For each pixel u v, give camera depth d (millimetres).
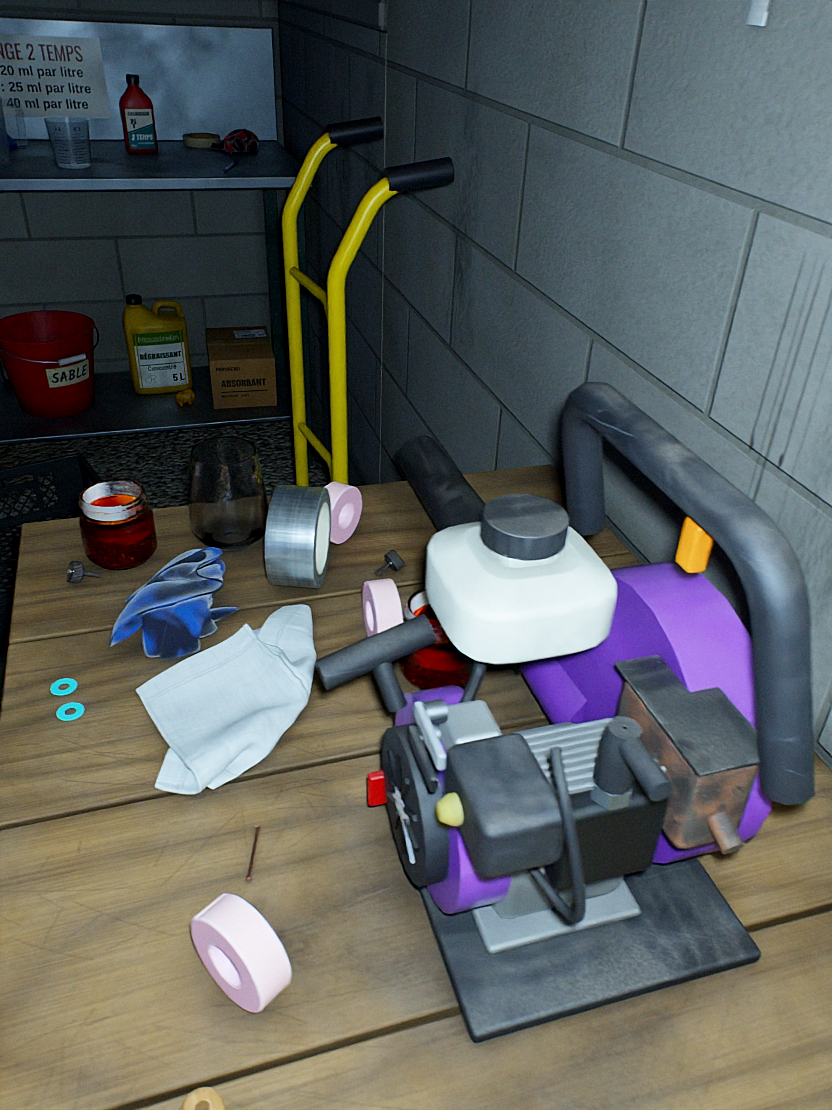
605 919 617
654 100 899
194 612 860
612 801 493
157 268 2941
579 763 543
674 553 969
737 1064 560
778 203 749
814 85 697
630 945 610
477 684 568
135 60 2607
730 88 789
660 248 920
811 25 694
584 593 543
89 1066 544
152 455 2919
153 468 2845
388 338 1967
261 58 2696
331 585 967
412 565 1006
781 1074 556
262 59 2698
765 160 758
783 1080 553
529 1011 569
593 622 550
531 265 1219
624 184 970
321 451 1587
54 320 2789
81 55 2564
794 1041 573
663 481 495
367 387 2215
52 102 2603
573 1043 565
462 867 540
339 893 648
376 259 1975
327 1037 562
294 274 1504
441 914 623
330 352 1260
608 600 548
